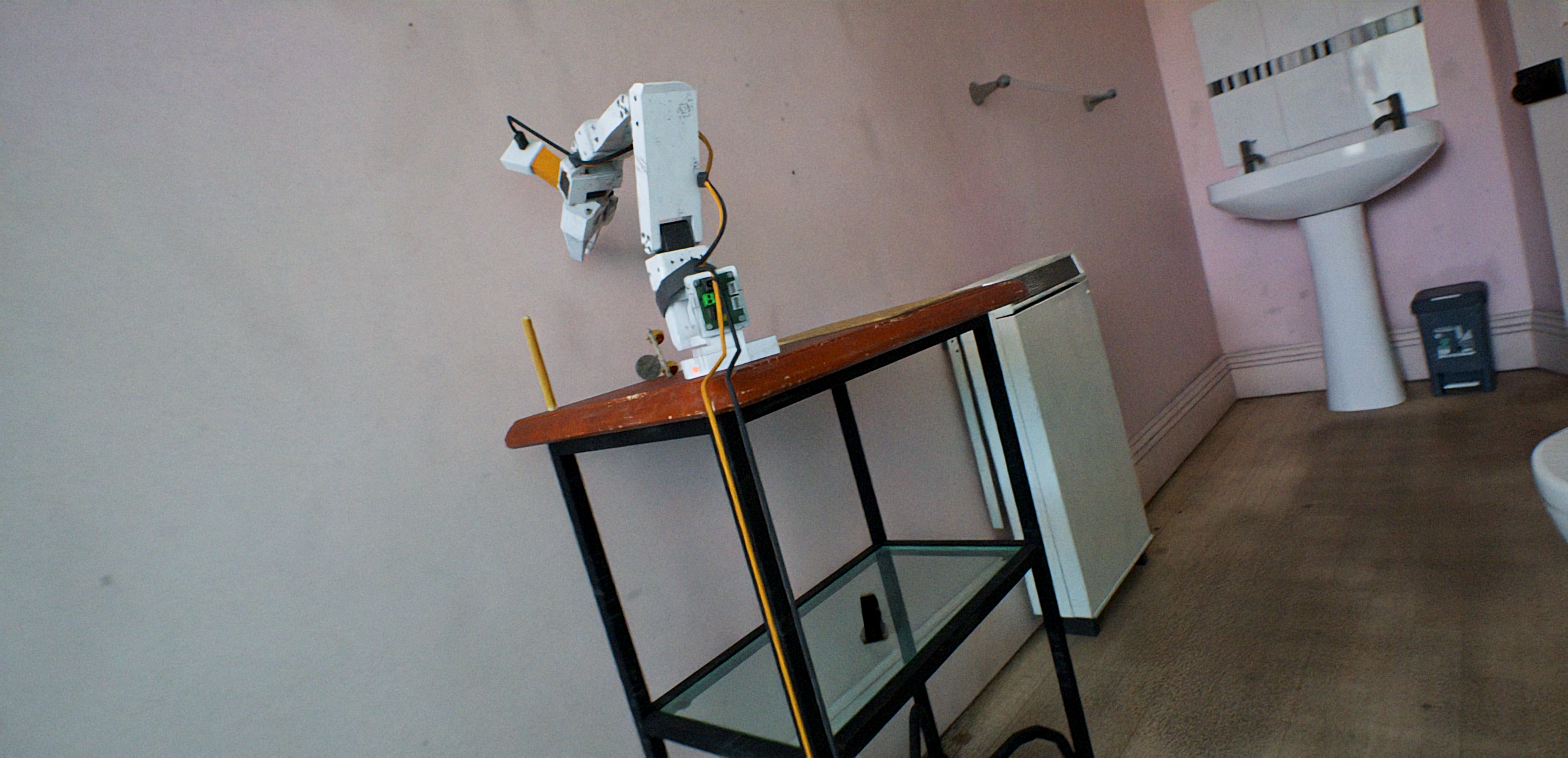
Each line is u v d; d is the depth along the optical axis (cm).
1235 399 278.3
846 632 114.5
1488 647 108.0
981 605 83.0
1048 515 139.6
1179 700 117.0
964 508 141.8
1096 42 227.2
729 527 100.9
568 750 81.0
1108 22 237.7
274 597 64.1
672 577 93.4
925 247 143.7
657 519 93.0
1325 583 138.3
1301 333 262.7
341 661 67.0
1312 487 182.8
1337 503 170.1
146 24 62.5
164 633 58.6
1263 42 248.0
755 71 116.1
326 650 66.3
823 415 117.0
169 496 59.9
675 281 64.9
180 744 58.3
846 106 131.7
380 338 72.9
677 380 65.6
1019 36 187.5
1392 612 123.5
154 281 60.9
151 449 59.5
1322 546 152.4
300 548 65.9
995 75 174.9
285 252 68.0
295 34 70.8
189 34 64.7
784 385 57.4
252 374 65.0
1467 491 157.6
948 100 157.5
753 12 117.5
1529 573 122.5
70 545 55.3
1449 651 109.8
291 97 69.9
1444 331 216.2
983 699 132.7
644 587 90.4
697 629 95.1
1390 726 98.7
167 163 62.5
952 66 160.7
